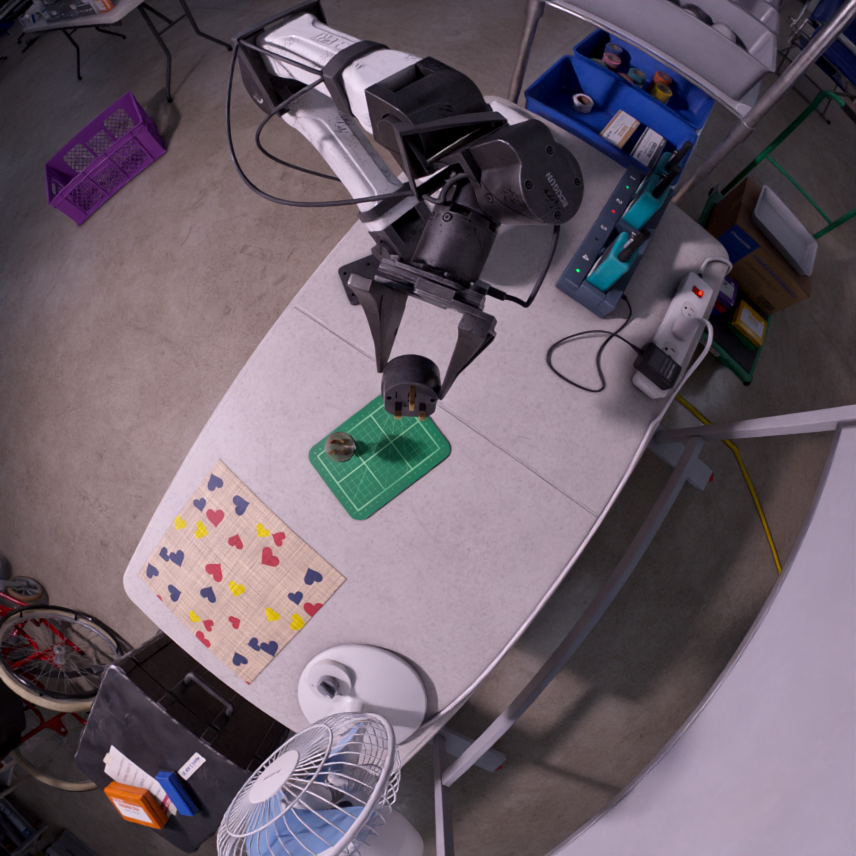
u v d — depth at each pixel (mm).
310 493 583
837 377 1347
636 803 390
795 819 160
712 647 1255
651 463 1319
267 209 1403
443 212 283
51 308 1383
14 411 1343
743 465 1307
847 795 124
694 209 1408
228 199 1410
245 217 1401
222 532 576
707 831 251
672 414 1333
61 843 941
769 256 969
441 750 1029
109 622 1268
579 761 1220
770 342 1358
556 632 1273
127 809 466
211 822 513
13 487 1313
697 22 318
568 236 616
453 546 576
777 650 381
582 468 585
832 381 1345
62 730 919
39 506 1307
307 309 606
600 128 808
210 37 1328
